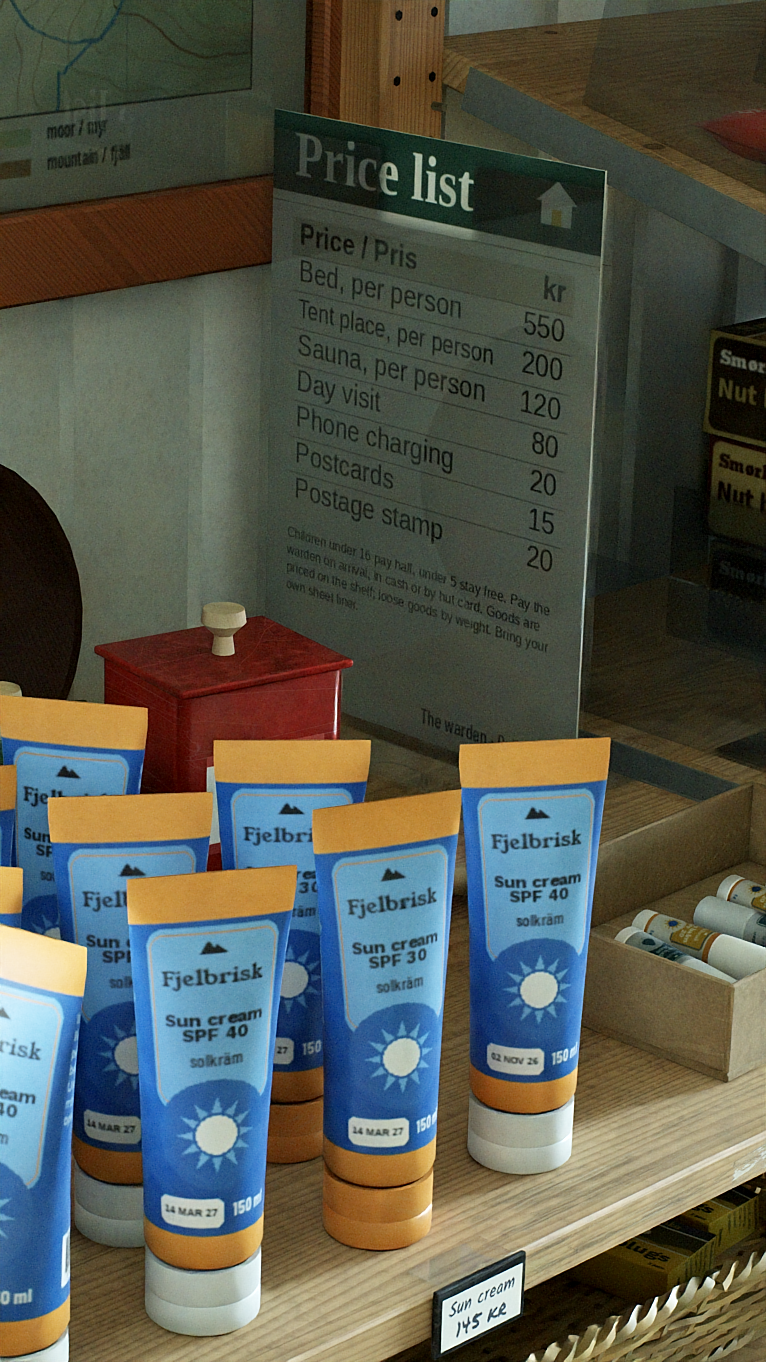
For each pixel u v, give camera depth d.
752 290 1.964
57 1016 1.003
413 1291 1.129
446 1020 1.338
